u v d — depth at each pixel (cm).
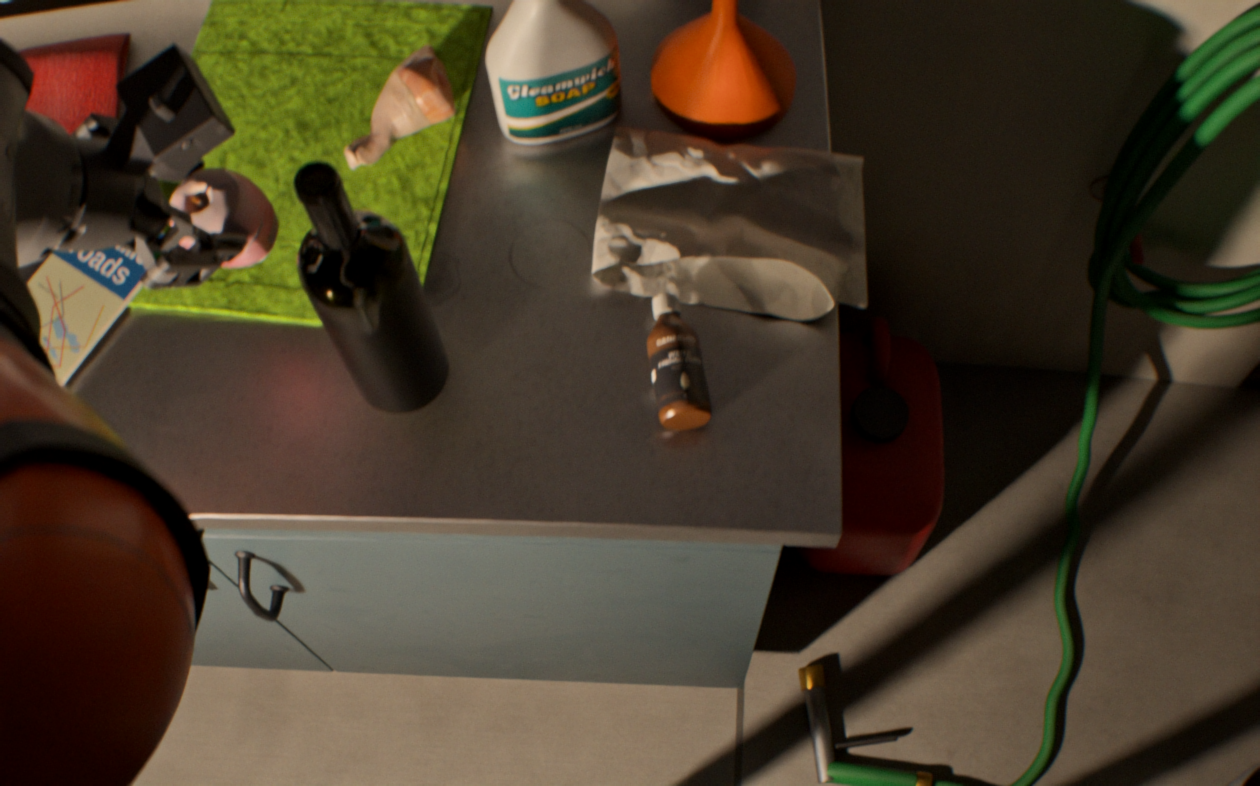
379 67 115.8
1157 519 192.3
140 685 40.8
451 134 113.3
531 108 106.8
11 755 38.4
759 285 107.0
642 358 107.3
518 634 160.8
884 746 189.7
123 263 113.0
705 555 124.6
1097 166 142.7
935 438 175.9
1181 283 157.6
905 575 194.7
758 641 194.9
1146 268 157.4
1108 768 185.3
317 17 118.0
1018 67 126.9
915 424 175.2
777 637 194.8
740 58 105.0
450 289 110.4
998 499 195.7
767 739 191.7
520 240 110.7
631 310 108.3
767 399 105.5
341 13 117.8
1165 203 147.6
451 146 113.1
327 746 198.1
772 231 108.0
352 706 199.1
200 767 199.4
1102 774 185.2
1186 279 164.9
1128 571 191.2
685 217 109.0
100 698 39.6
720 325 107.2
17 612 37.6
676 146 108.7
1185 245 156.3
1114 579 191.2
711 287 107.7
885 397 172.4
